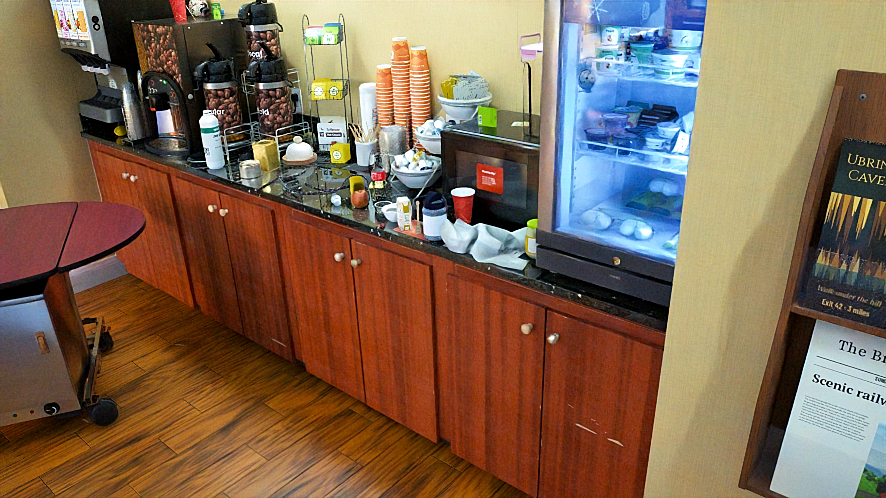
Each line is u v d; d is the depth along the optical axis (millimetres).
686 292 1068
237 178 2755
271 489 2367
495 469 2272
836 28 809
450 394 2290
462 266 2066
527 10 2336
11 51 3238
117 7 3157
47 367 2441
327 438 2609
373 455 2515
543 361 1958
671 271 1618
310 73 3205
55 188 3569
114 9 3148
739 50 892
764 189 934
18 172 3404
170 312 3554
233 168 2883
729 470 1128
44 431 2679
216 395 2879
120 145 3310
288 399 2842
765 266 970
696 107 957
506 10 2391
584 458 1982
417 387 2398
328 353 2711
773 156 910
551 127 1700
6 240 2586
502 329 2020
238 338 3299
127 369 3074
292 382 2953
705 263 1030
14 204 3428
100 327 3110
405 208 2159
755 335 1016
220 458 2519
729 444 1111
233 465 2483
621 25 1500
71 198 3648
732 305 1024
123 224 2701
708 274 1033
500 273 1937
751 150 927
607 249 1715
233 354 3169
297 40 3185
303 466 2470
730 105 925
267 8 2963
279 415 2746
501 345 2047
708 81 933
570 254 1814
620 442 1870
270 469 2459
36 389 2457
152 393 2902
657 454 1217
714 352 1072
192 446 2583
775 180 920
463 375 2211
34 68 3339
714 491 1162
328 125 2979
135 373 3043
